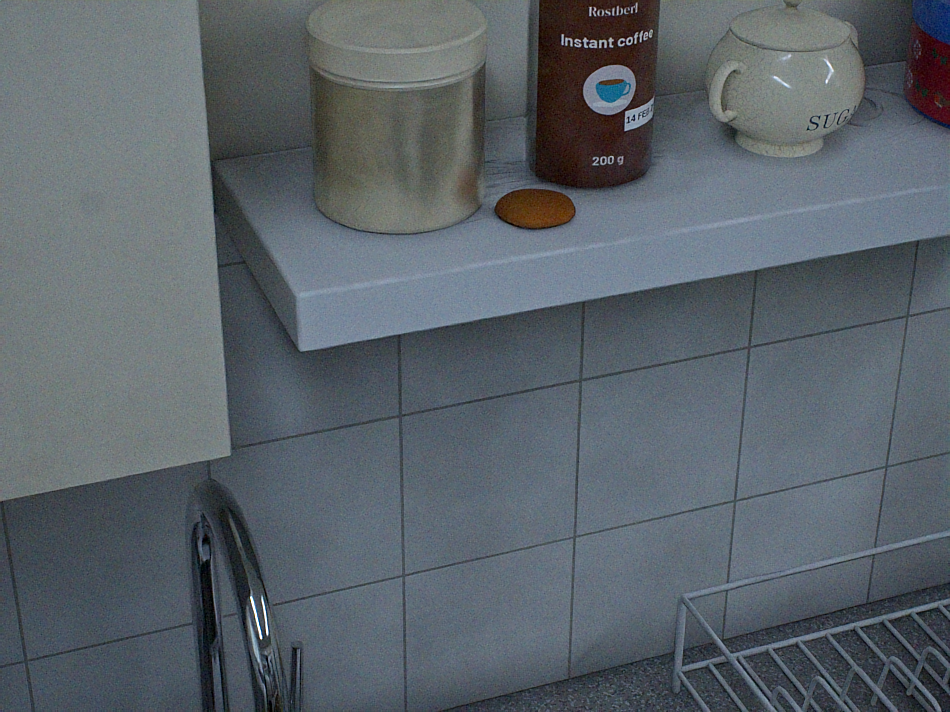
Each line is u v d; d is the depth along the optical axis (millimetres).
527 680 1550
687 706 1537
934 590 1679
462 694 1530
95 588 1344
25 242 869
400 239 1118
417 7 1130
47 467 932
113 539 1329
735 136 1258
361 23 1104
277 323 1294
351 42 1073
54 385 911
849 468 1570
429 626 1480
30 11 818
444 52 1071
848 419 1542
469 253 1102
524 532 1470
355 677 1477
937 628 1630
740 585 1518
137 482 1314
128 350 917
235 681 1434
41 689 1369
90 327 903
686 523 1531
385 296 1076
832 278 1462
